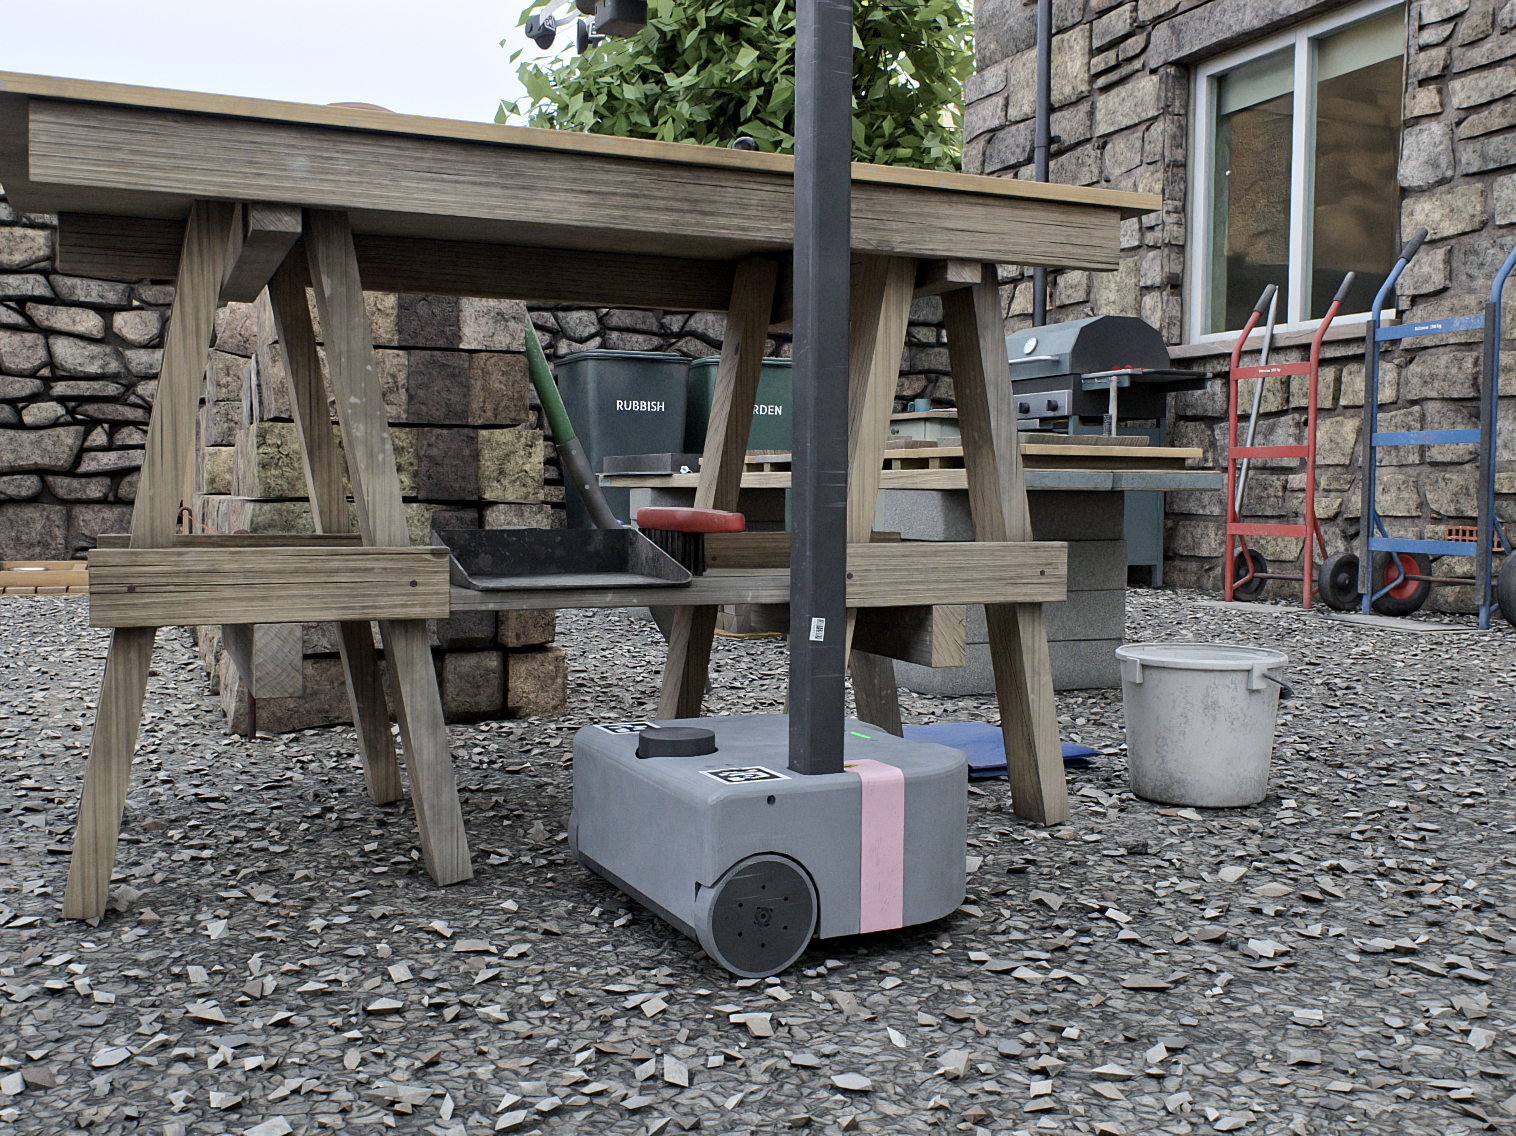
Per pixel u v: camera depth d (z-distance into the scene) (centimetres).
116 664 132.1
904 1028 108.8
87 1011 110.1
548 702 250.2
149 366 609.2
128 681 132.6
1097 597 292.8
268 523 230.4
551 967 120.8
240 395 401.4
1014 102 718.3
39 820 170.3
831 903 121.2
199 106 126.4
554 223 140.4
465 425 245.6
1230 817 179.3
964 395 171.3
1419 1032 107.0
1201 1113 93.7
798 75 120.9
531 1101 95.2
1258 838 168.2
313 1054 102.0
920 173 154.7
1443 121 485.1
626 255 201.3
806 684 121.4
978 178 157.5
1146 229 628.6
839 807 121.1
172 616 131.7
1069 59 675.1
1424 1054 103.6
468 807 181.7
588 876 150.3
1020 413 607.4
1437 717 256.6
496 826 172.0
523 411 246.4
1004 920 135.1
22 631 389.9
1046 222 162.4
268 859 155.3
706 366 644.3
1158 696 184.1
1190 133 615.5
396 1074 98.8
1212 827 171.1
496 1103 94.8
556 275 197.6
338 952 124.2
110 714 132.1
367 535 142.9
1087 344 579.9
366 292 234.6
